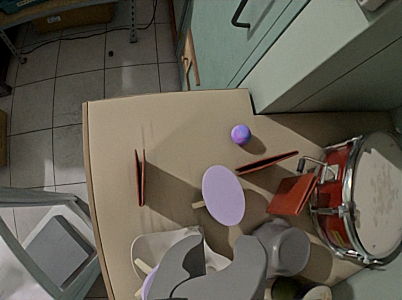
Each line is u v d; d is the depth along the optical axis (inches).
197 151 17.39
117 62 49.66
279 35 13.97
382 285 14.11
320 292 12.65
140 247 14.62
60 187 42.94
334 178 15.71
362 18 7.36
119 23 51.37
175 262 6.49
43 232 32.07
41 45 46.11
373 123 22.07
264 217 17.59
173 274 5.92
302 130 19.57
